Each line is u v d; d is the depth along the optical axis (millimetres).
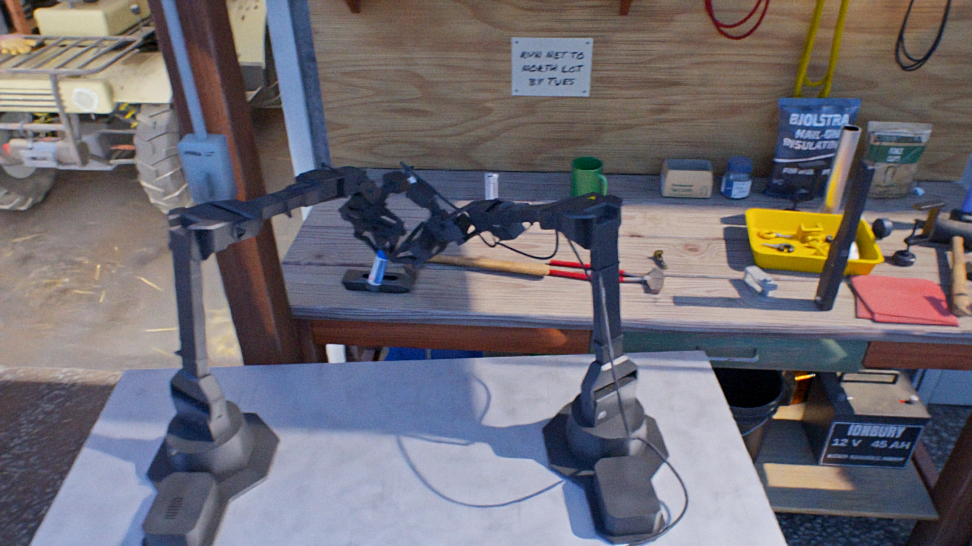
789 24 1799
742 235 1793
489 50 1893
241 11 4117
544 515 1173
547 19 1838
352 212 1457
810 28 1759
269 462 1259
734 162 1898
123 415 1367
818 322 1516
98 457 1285
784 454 2035
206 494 1150
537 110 1974
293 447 1297
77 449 2376
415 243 1400
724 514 1170
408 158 2084
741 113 1934
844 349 1567
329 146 2084
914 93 1869
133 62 3219
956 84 1848
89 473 1256
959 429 2390
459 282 1650
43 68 3146
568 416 1336
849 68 1847
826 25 1793
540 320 1557
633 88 1919
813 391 2043
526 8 1827
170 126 3194
